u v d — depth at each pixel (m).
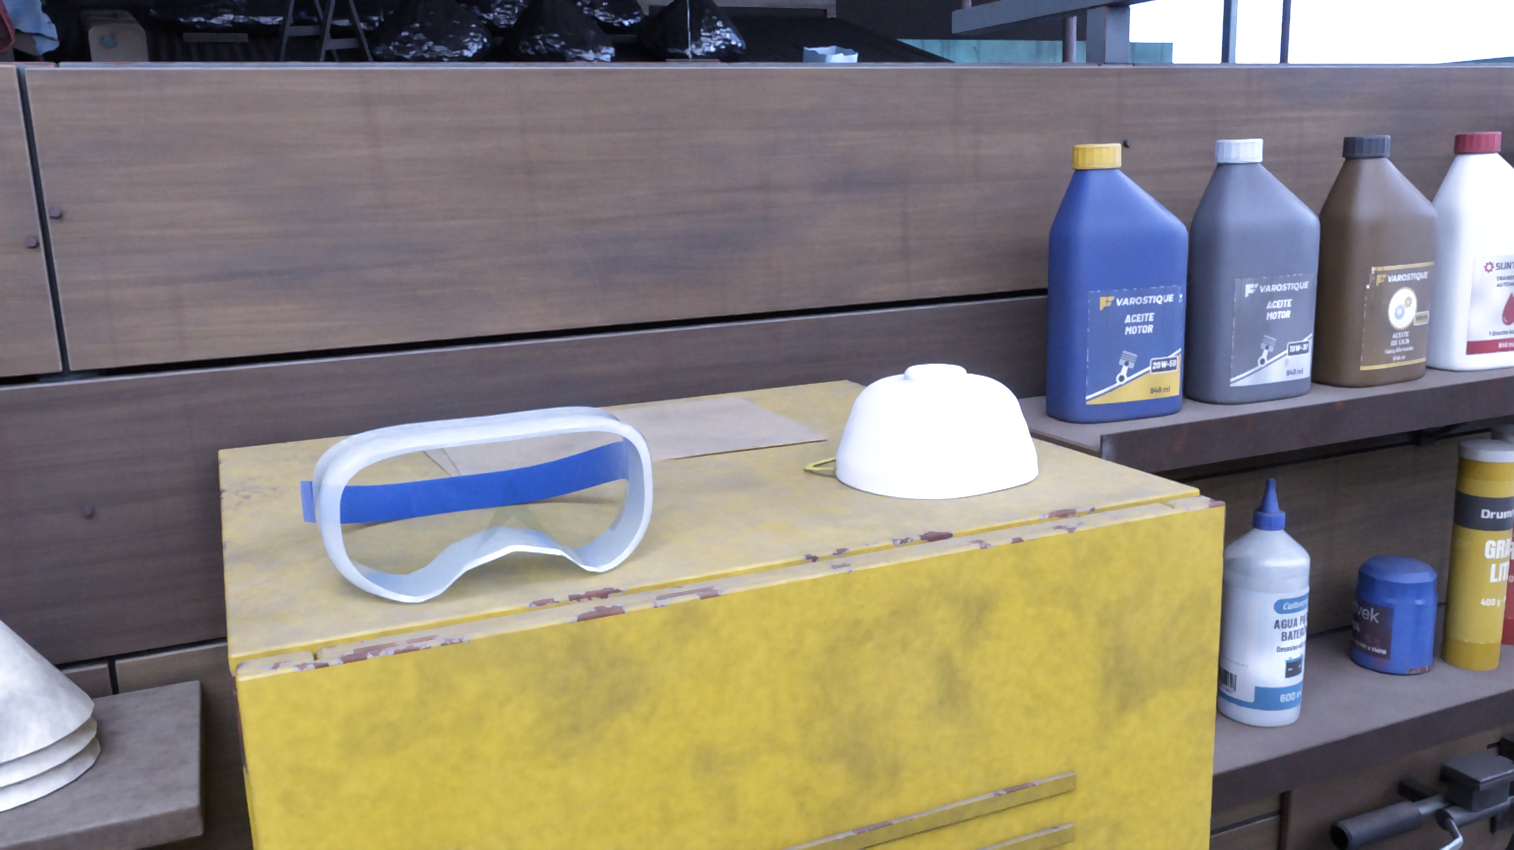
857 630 0.585
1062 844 0.663
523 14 7.121
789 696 0.577
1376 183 1.106
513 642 0.517
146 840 0.706
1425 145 1.294
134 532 0.862
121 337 0.837
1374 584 1.255
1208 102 1.170
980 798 0.631
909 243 1.068
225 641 0.904
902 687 0.602
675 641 0.548
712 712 0.562
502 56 7.407
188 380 0.858
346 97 0.866
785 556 0.592
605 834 0.551
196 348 0.857
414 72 0.881
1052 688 0.640
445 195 0.905
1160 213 1.008
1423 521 1.400
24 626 0.845
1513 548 1.301
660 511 0.677
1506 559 1.239
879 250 1.057
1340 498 1.339
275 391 0.882
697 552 0.603
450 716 0.512
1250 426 0.989
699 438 0.843
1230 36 6.079
